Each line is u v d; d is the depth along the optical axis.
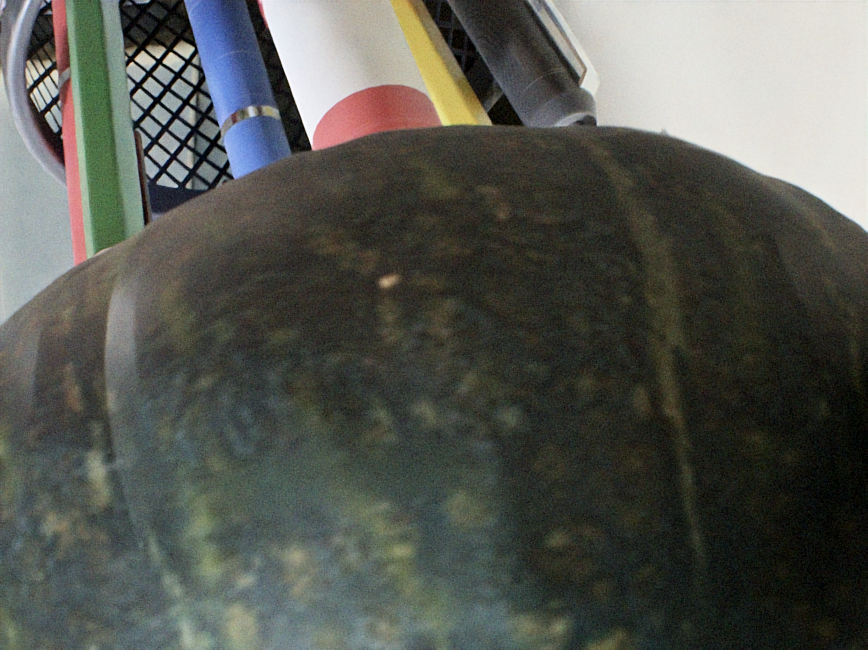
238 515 0.081
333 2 0.253
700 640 0.081
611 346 0.084
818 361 0.088
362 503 0.080
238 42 0.313
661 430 0.083
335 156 0.096
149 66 0.388
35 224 0.415
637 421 0.083
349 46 0.248
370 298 0.086
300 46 0.253
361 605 0.079
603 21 0.379
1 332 0.098
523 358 0.083
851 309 0.092
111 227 0.225
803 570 0.083
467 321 0.084
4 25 0.267
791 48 0.307
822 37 0.297
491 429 0.081
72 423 0.087
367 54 0.248
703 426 0.084
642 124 0.369
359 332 0.084
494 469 0.081
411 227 0.088
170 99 0.397
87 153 0.234
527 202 0.089
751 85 0.323
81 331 0.091
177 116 0.323
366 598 0.079
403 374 0.083
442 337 0.084
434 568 0.080
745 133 0.328
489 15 0.263
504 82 0.259
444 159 0.092
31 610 0.085
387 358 0.083
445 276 0.086
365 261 0.087
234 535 0.081
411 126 0.241
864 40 0.284
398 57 0.249
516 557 0.080
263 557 0.081
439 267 0.086
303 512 0.080
